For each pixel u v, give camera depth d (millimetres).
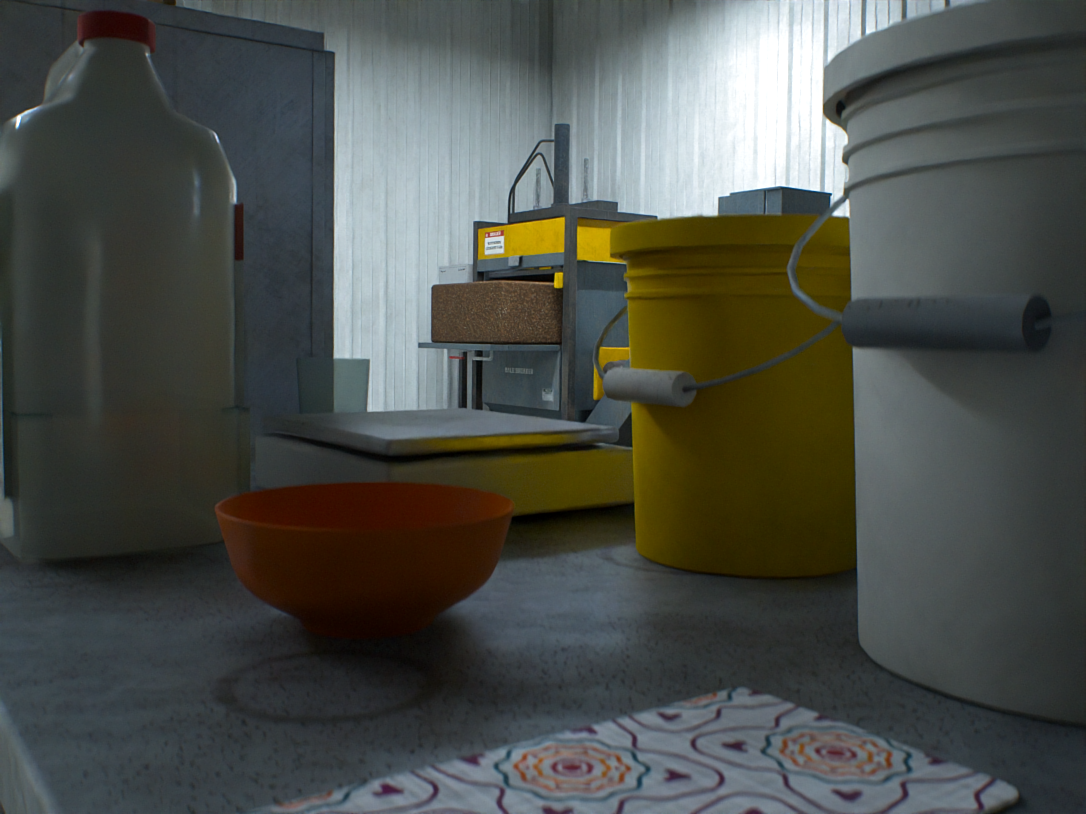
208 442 700
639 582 627
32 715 395
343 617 484
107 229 652
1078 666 394
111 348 658
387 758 362
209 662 463
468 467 769
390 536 464
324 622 495
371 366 6451
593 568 663
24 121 649
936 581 429
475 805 322
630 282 691
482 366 6278
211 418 701
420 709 410
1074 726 396
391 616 487
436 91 6597
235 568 502
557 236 5570
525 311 5480
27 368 646
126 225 658
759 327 621
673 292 642
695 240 619
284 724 392
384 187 6409
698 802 326
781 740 377
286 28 1512
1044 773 353
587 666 466
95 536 659
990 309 378
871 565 472
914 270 428
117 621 526
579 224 5530
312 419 895
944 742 381
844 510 649
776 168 5530
